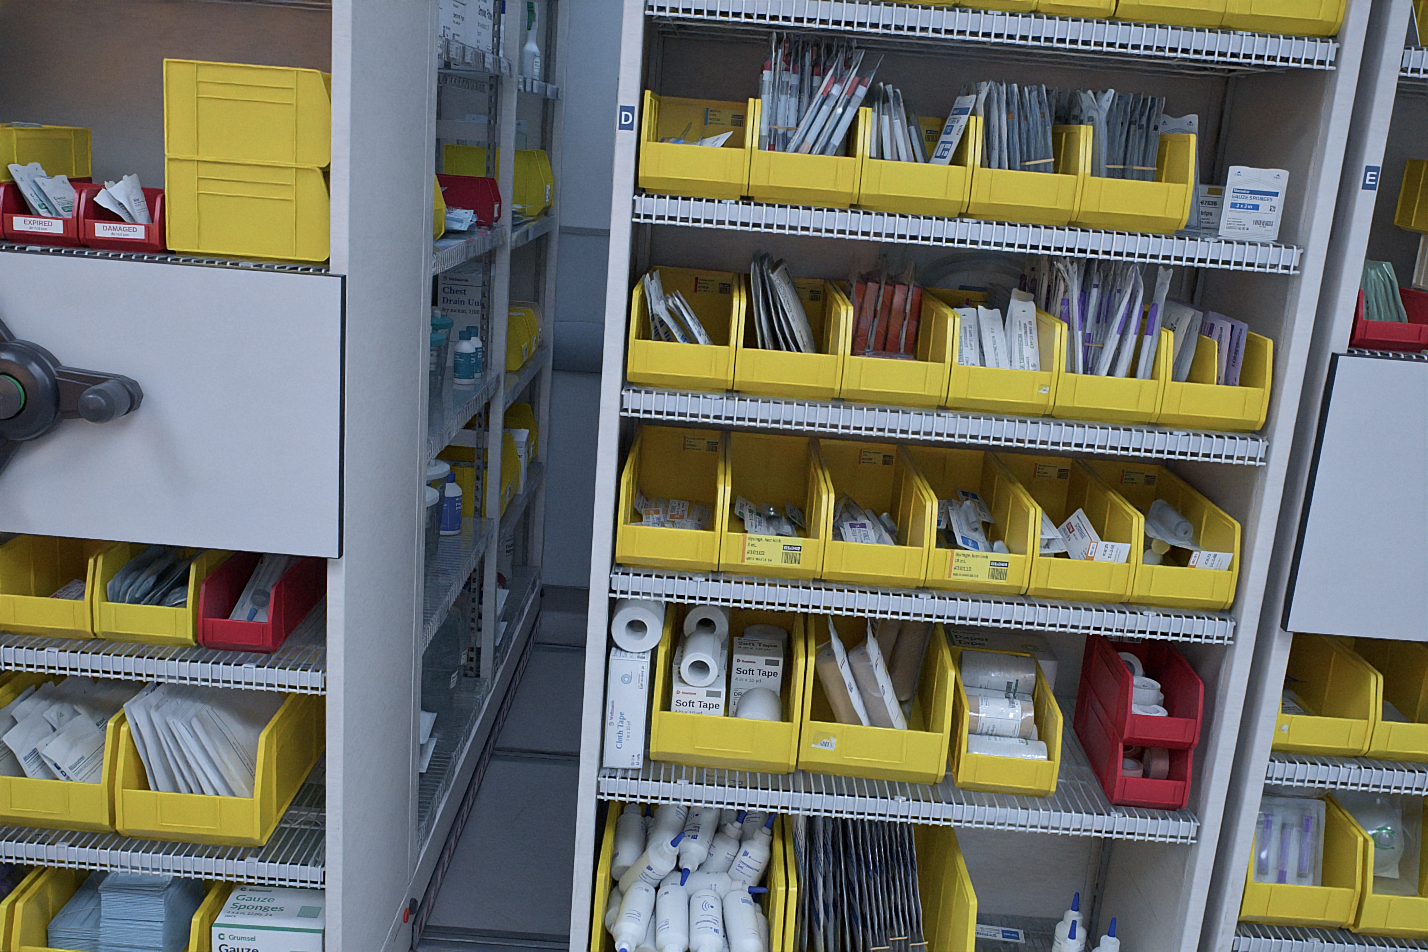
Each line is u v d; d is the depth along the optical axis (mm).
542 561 4253
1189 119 1868
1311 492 1797
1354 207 1737
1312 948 2005
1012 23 1696
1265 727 1910
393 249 2016
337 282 1748
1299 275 1769
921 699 2255
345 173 1744
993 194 1754
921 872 2457
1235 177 1810
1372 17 1727
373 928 2234
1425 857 2127
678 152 1750
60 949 2063
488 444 3225
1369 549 1813
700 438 2212
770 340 1924
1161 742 1947
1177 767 1996
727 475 1925
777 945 2031
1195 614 2082
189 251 1808
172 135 1776
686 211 1758
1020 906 2488
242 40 2139
